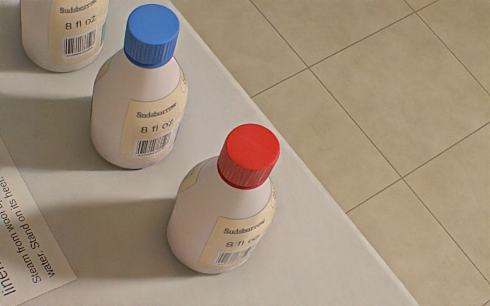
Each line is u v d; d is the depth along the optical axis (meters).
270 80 1.847
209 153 0.656
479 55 1.975
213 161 0.538
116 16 0.693
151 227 0.623
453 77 1.934
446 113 1.889
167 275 0.610
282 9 1.932
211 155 0.655
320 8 1.951
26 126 0.639
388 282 0.636
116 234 0.616
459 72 1.943
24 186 0.618
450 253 1.746
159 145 0.609
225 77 0.686
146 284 0.604
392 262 1.716
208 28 1.876
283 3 1.939
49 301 0.587
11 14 0.678
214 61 0.691
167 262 0.614
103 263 0.605
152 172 0.641
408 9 1.995
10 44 0.666
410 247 1.737
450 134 1.868
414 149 1.836
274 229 0.638
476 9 2.033
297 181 0.658
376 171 1.797
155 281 0.606
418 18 1.989
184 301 0.604
